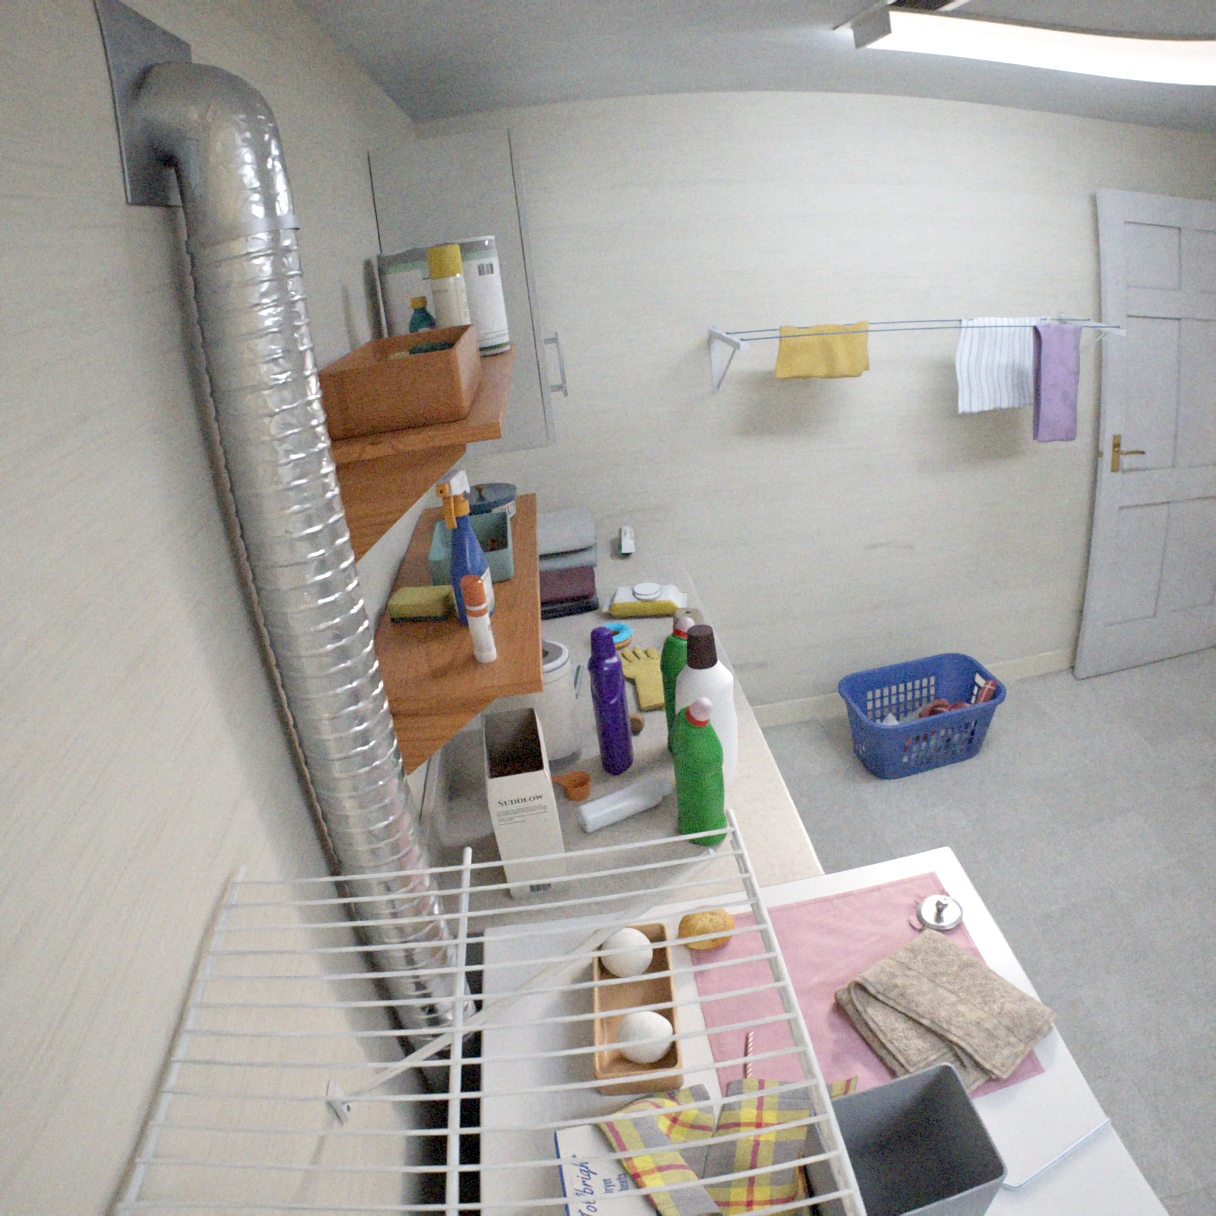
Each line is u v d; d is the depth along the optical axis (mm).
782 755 3040
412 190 1548
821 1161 605
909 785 2770
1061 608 3173
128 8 494
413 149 1512
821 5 1285
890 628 3115
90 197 465
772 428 2755
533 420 1773
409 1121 890
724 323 2598
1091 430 2866
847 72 1958
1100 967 1854
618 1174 676
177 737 561
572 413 2671
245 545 702
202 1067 466
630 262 2492
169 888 499
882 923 1040
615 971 985
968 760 2842
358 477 994
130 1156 354
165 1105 382
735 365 2657
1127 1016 1674
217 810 606
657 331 2590
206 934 535
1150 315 2565
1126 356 2627
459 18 1228
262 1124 522
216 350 621
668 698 1519
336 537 716
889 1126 696
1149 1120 1397
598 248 2465
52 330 426
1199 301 2546
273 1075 572
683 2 1269
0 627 361
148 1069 401
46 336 419
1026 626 3187
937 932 968
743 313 2590
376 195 1543
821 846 2557
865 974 914
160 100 524
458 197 1565
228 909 551
